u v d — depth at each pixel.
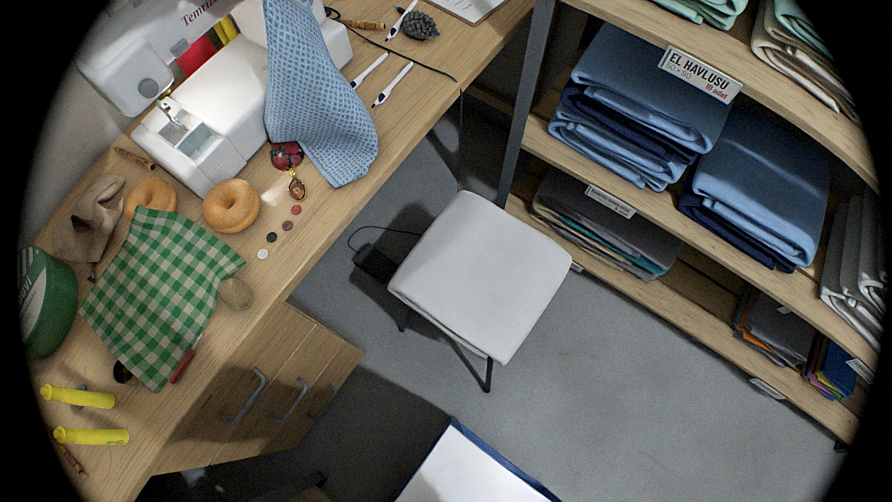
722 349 1.166
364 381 1.260
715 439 1.181
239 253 0.596
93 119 0.625
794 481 1.117
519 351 1.291
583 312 1.335
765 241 0.784
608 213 1.156
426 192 1.504
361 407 1.232
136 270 0.586
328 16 0.786
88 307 0.564
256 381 0.695
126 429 0.501
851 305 0.734
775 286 0.820
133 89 0.437
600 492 1.137
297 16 0.468
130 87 0.432
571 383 1.254
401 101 0.697
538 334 1.310
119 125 0.682
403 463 1.174
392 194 1.502
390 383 1.258
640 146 0.800
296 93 0.525
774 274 0.830
